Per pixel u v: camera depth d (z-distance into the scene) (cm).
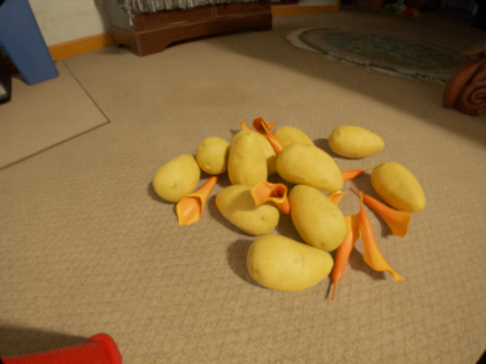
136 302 26.9
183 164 36.3
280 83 75.3
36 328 23.9
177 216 36.7
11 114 66.3
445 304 25.2
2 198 39.7
